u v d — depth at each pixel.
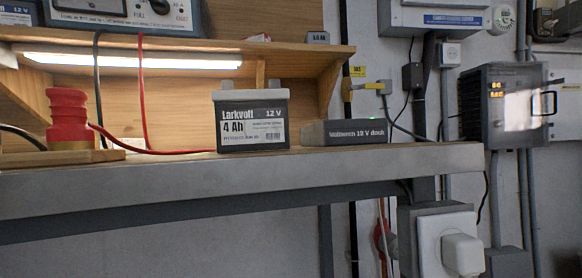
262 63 0.576
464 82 0.909
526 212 1.005
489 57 0.983
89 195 0.192
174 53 0.513
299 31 0.783
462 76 0.934
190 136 0.712
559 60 1.059
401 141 0.898
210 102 0.723
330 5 0.828
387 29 0.815
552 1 1.038
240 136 0.303
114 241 0.691
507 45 1.000
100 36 0.458
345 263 0.854
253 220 0.778
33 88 0.582
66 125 0.231
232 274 0.765
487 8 0.850
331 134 0.382
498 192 1.003
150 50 0.503
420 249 0.269
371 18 0.864
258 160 0.221
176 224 0.726
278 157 0.226
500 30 0.953
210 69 0.644
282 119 0.310
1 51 0.448
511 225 1.018
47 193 0.186
